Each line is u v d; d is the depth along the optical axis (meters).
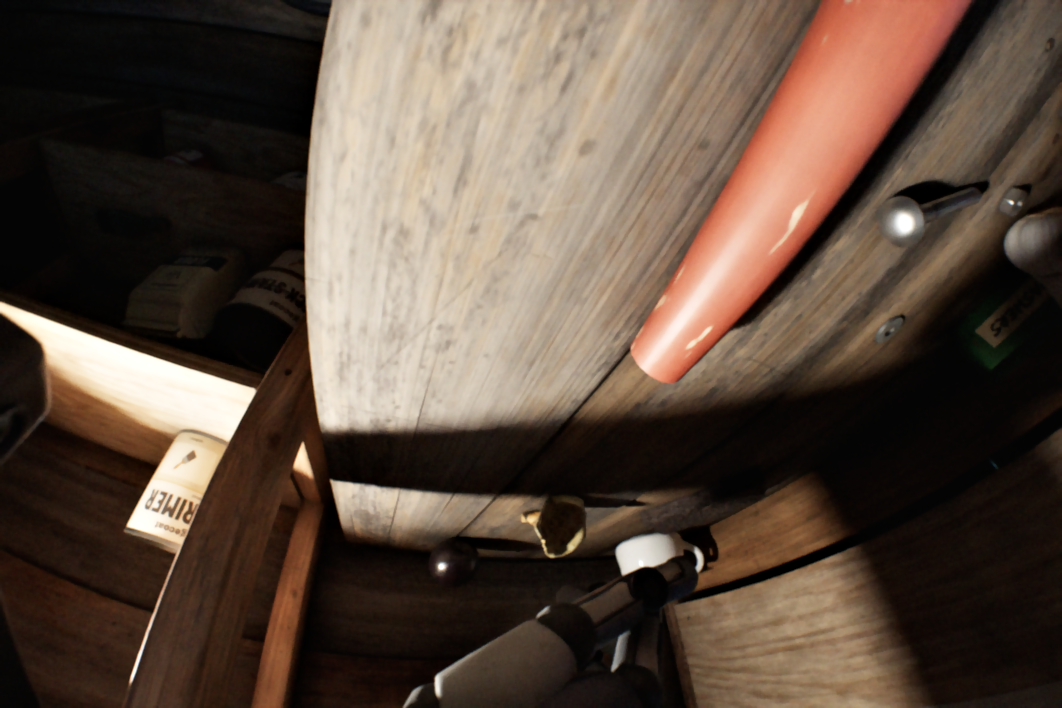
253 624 0.288
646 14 0.064
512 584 0.481
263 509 0.181
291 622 0.277
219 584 0.122
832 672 0.220
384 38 0.065
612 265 0.122
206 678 0.091
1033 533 0.107
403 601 0.400
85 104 0.448
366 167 0.090
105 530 0.250
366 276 0.118
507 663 0.064
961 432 0.194
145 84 0.520
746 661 0.324
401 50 0.068
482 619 0.423
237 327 0.401
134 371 0.196
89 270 0.455
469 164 0.093
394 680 0.311
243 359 0.444
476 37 0.068
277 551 0.369
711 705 0.330
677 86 0.078
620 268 0.123
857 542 0.318
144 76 0.497
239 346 0.428
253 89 0.616
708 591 0.521
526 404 0.180
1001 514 0.139
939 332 0.171
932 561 0.184
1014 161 0.073
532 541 0.414
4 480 0.184
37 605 0.139
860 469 0.293
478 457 0.221
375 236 0.107
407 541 0.398
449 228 0.108
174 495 0.210
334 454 0.214
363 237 0.106
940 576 0.170
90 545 0.226
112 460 0.312
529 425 0.195
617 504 0.322
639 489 0.296
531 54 0.072
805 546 0.325
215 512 0.147
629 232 0.112
